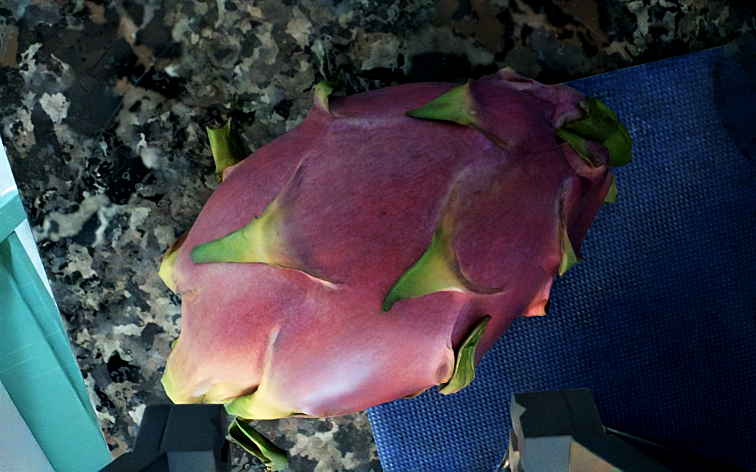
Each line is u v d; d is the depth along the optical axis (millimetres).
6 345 1044
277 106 290
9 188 1136
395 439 318
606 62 289
